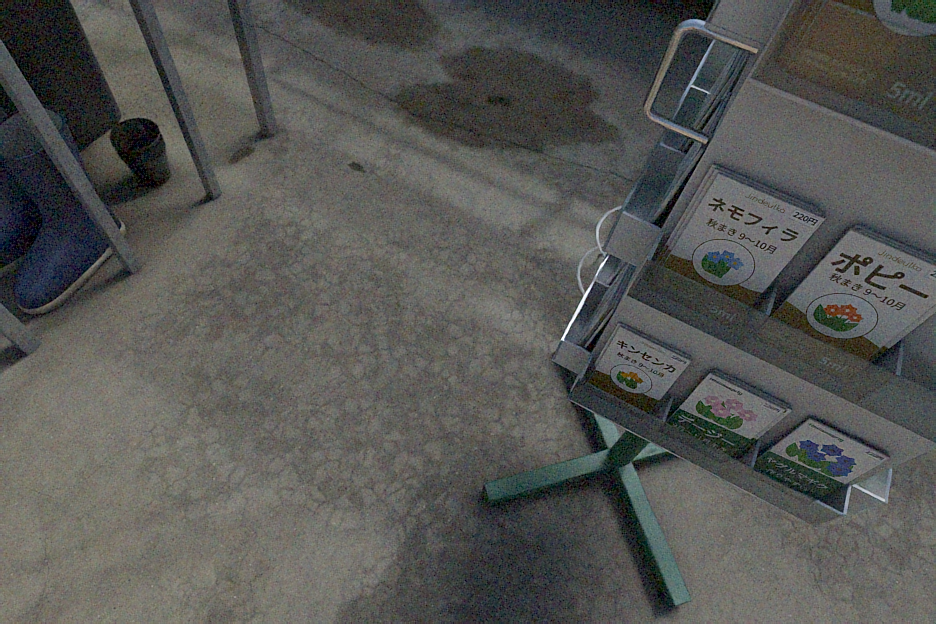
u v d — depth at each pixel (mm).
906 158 357
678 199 458
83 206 1135
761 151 397
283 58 1726
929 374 467
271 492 1095
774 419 587
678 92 1815
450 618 1015
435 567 1055
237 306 1290
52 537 1023
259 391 1194
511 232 1468
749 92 372
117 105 1520
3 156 1025
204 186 1410
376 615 1007
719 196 426
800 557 1123
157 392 1174
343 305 1316
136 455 1107
